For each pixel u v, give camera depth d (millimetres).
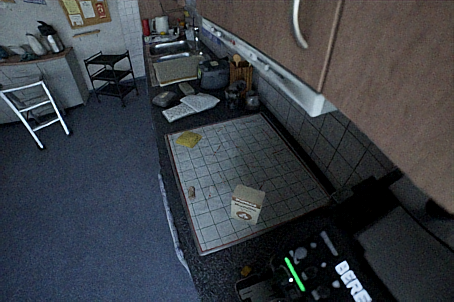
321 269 259
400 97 158
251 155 867
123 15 2561
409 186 322
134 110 2736
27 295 1149
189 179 776
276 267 361
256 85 1157
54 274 1230
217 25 563
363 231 270
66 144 2251
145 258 1394
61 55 2239
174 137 939
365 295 212
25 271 1242
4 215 1543
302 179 779
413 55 138
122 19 2595
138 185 1875
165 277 1302
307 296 258
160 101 1094
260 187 751
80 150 2180
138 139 2322
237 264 563
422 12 127
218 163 834
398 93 159
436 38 124
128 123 2533
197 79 1242
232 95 1043
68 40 2463
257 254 585
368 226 275
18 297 1145
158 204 1743
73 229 1492
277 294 461
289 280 299
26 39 2274
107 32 2636
